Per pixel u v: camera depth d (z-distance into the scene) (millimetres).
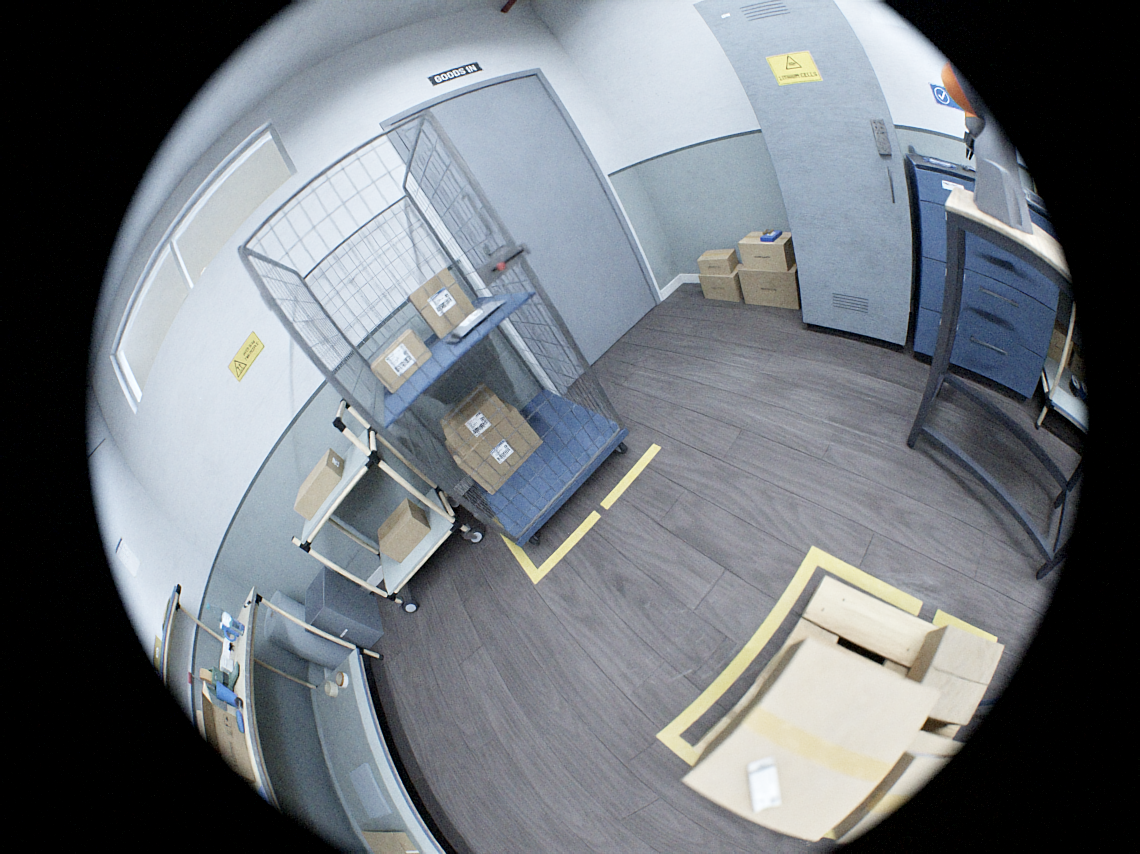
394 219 1203
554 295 1895
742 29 423
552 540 1346
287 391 1101
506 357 1776
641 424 1603
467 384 1731
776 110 689
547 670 903
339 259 1069
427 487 1737
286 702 573
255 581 1020
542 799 469
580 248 1894
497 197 1479
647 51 997
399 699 934
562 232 1785
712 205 1752
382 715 861
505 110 1267
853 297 1071
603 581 1098
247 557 988
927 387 590
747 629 735
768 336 1583
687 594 919
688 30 730
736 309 1902
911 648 306
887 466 791
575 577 1162
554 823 368
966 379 676
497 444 1448
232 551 905
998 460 404
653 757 530
